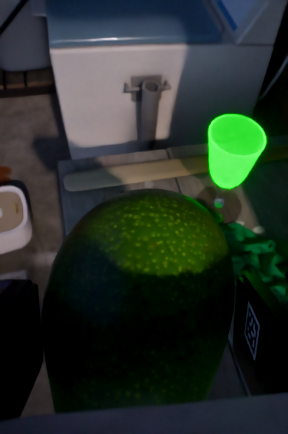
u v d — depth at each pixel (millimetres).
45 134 1534
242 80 794
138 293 101
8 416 88
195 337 107
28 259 1217
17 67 1526
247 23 696
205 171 535
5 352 85
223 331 119
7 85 1493
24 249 1234
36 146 1489
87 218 121
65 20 686
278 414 56
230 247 472
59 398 102
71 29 673
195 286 109
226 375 386
